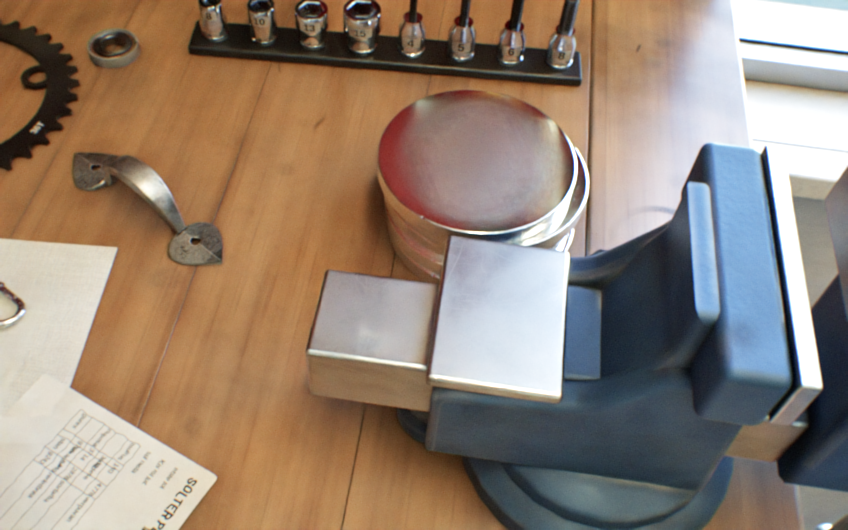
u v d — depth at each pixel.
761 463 0.388
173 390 0.397
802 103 0.994
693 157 0.503
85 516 0.359
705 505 0.359
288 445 0.383
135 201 0.463
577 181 0.433
